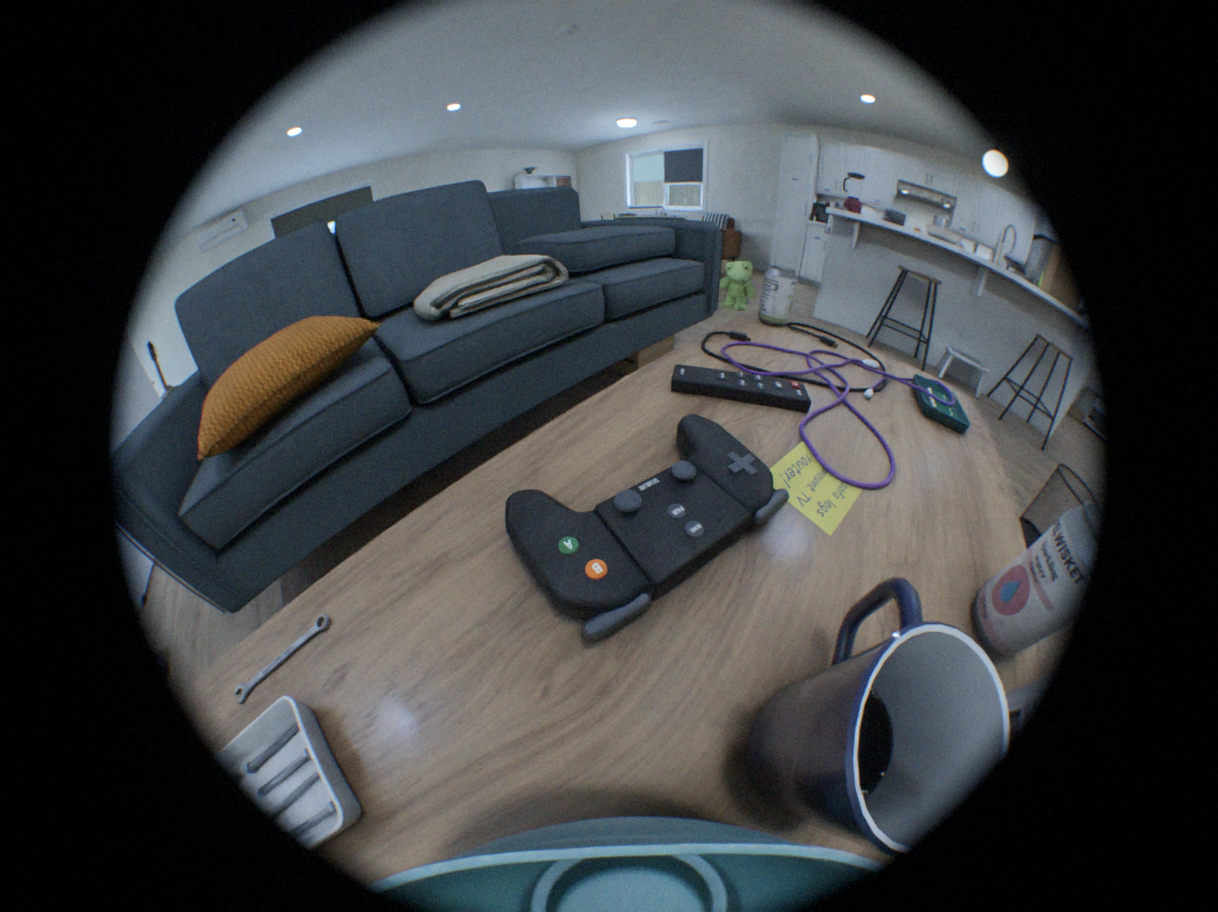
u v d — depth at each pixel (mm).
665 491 206
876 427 294
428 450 636
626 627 164
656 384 370
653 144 3863
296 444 393
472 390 664
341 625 152
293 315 574
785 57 990
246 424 306
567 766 105
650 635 160
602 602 152
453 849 62
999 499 187
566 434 303
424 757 100
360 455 518
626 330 945
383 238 687
